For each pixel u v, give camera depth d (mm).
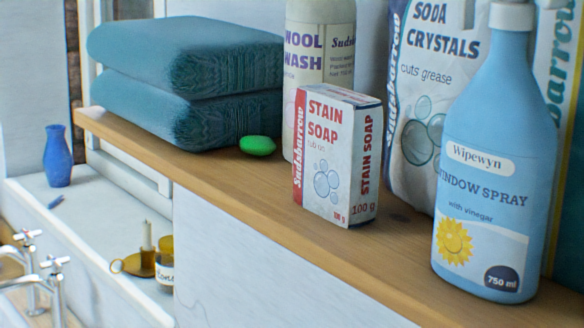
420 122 736
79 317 1933
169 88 898
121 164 2210
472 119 580
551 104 609
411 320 610
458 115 592
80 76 2302
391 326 974
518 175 560
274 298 1181
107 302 1755
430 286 624
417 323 605
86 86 2275
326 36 841
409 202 783
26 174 2273
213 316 1351
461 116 589
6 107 2185
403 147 761
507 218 572
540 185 564
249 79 945
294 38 854
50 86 2249
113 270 1705
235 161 908
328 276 1059
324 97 720
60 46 2235
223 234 1273
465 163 589
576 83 587
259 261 1195
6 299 2026
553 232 627
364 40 925
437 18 719
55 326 1784
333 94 727
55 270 1747
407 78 753
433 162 735
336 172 724
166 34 970
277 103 982
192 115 913
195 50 898
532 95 559
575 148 596
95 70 2260
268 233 754
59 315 1774
